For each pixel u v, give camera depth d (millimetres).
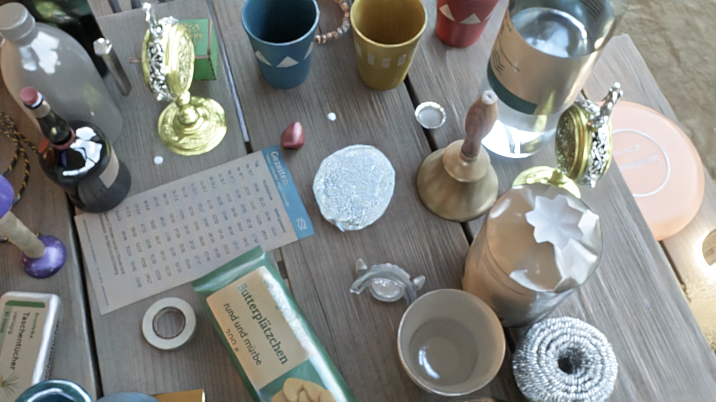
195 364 586
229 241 634
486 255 520
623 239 649
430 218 652
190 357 588
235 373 584
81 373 579
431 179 647
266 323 550
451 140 689
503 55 566
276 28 695
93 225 636
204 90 704
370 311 611
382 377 587
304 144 681
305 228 641
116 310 603
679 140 1016
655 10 1746
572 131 543
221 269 596
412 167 674
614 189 672
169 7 748
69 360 583
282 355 540
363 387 582
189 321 593
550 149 688
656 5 1755
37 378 556
